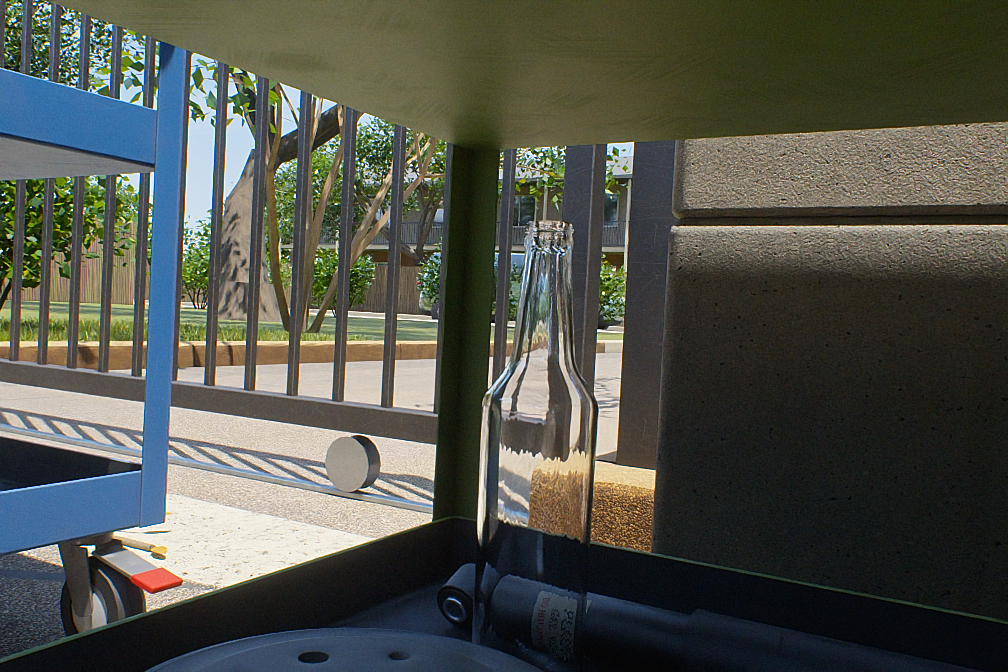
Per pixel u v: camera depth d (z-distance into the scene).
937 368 0.596
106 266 1.929
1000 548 0.577
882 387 0.614
